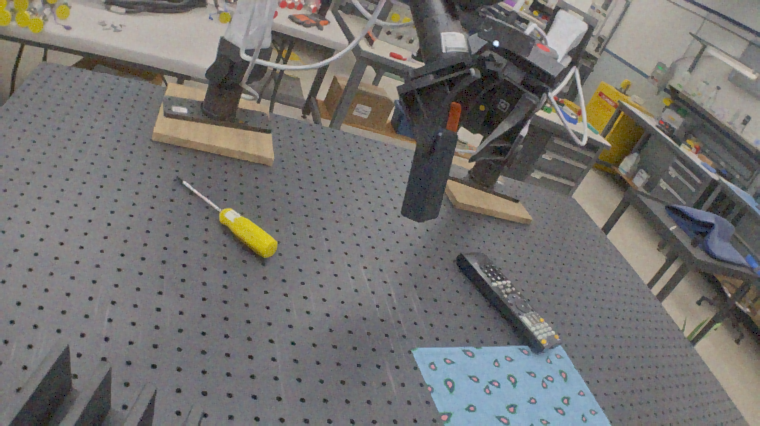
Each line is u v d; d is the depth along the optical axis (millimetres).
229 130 832
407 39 2665
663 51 5191
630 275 1116
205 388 449
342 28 2802
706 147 4474
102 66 2103
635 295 1038
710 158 4491
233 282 581
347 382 533
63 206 544
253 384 478
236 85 806
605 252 1161
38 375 294
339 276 676
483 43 559
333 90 3017
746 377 2952
